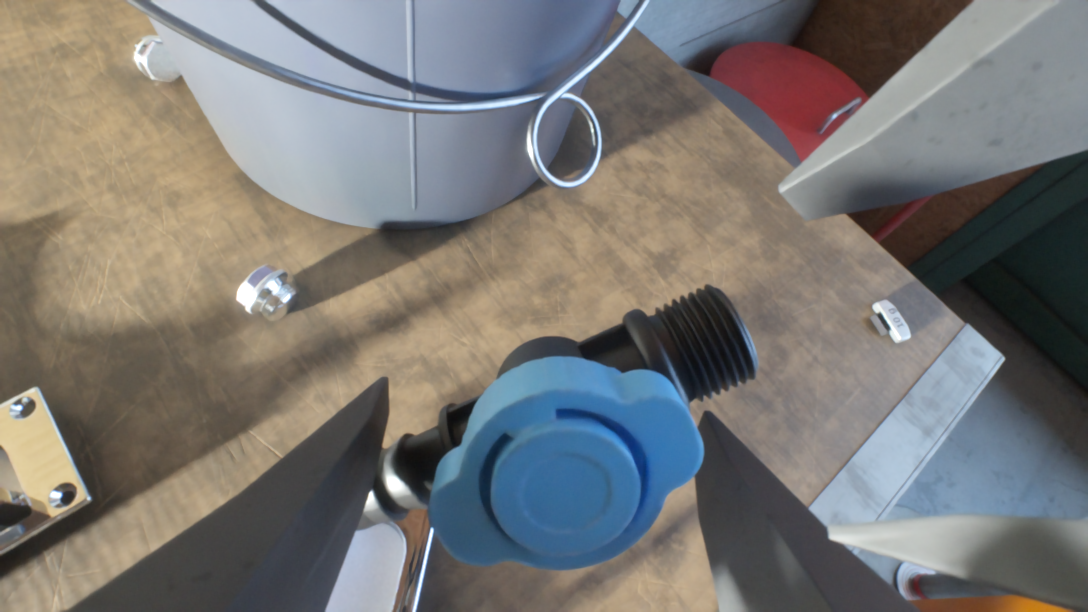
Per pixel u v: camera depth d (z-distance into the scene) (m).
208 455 0.260
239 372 0.281
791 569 0.084
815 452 0.314
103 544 0.236
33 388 0.246
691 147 0.414
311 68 0.221
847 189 0.091
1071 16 0.067
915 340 0.365
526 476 0.088
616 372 0.099
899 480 0.314
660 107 0.429
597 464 0.088
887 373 0.349
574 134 0.400
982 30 0.072
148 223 0.310
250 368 0.282
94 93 0.346
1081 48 0.070
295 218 0.328
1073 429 1.410
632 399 0.088
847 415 0.329
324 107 0.241
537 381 0.091
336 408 0.281
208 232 0.314
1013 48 0.070
